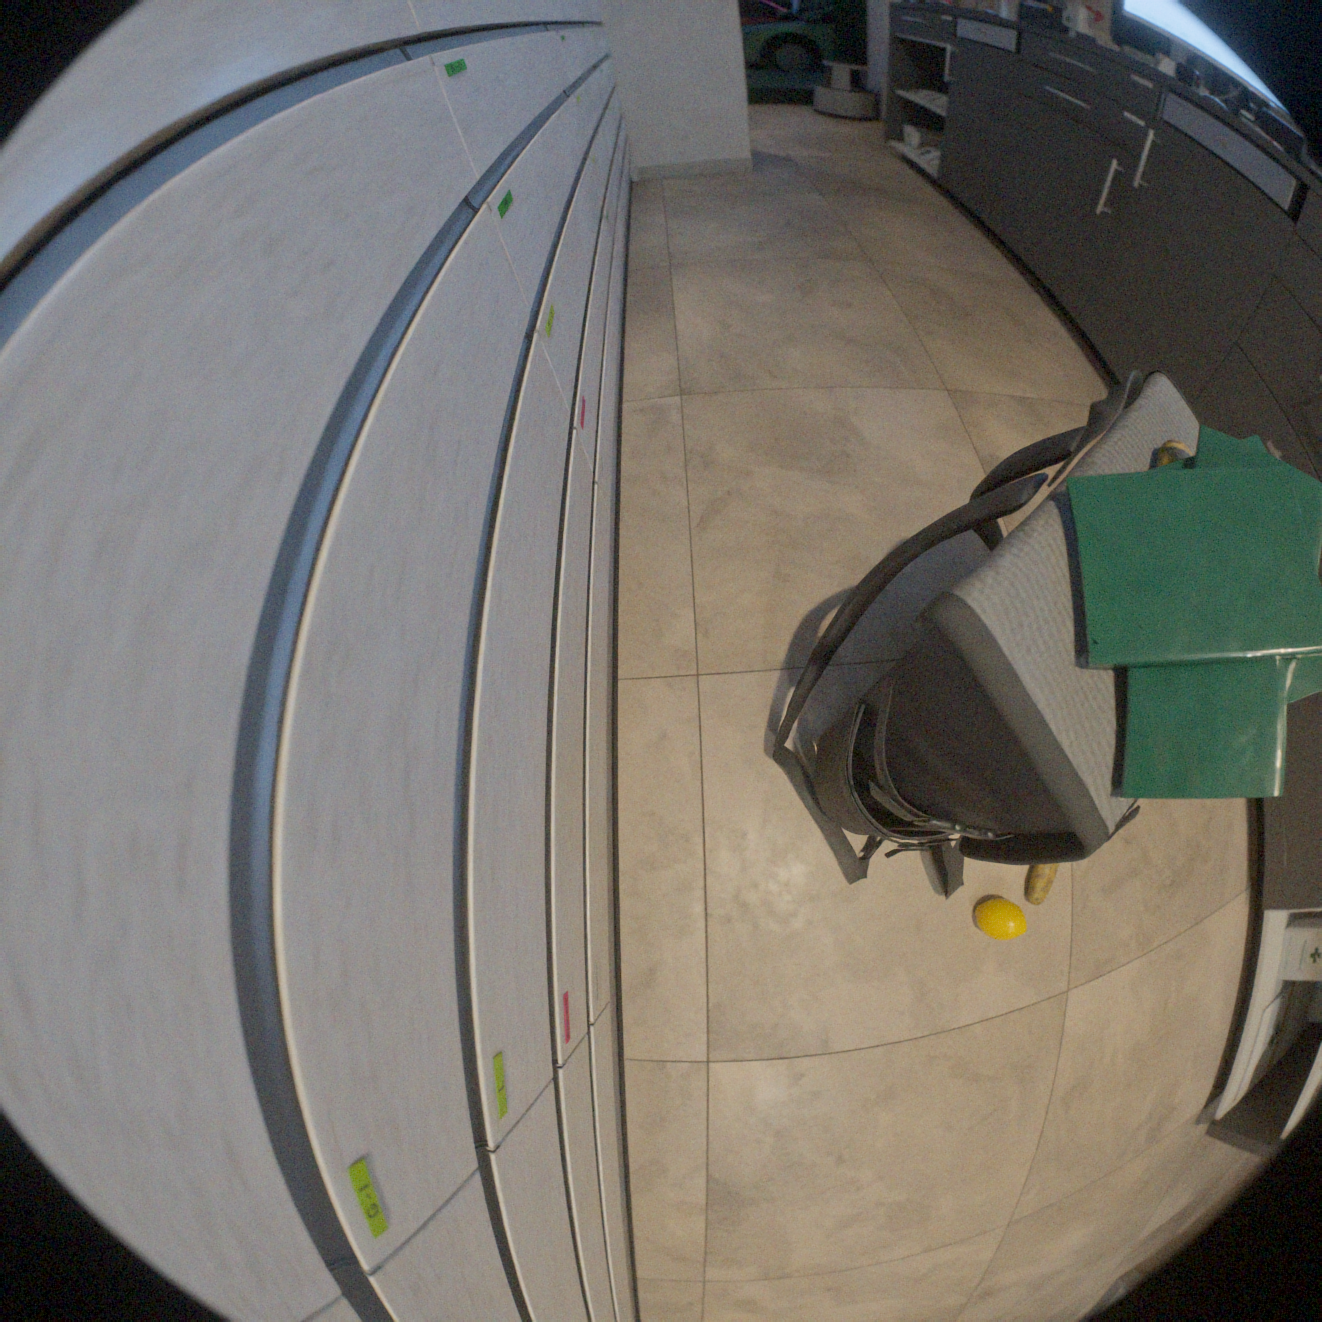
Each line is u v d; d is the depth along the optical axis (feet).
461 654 0.864
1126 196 1.534
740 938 2.001
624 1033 1.881
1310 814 0.865
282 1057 0.309
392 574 0.665
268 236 0.333
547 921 1.181
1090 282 2.469
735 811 2.225
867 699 1.432
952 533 1.128
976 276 3.507
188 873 0.270
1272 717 0.383
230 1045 0.232
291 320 0.413
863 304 3.409
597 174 2.313
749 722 2.368
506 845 0.956
